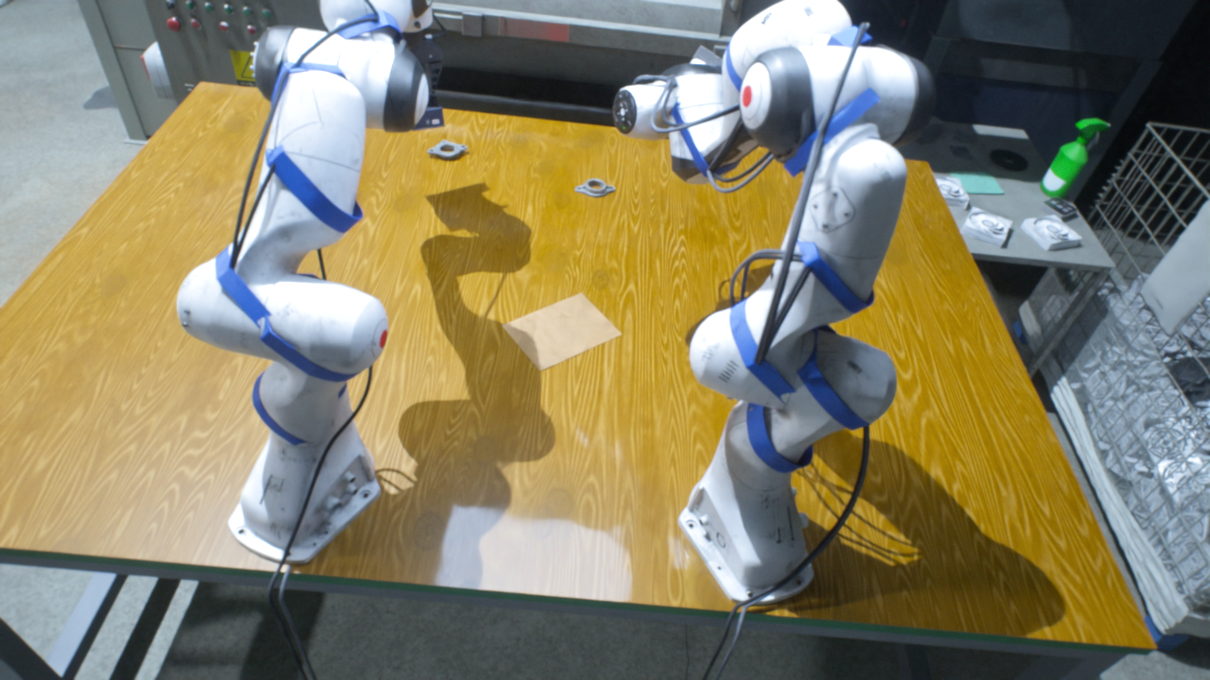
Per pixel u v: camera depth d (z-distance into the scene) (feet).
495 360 4.547
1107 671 6.570
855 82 2.615
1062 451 4.468
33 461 3.780
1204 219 6.632
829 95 2.596
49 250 8.983
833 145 2.626
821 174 2.640
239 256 2.949
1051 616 3.714
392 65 3.241
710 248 5.512
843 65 2.618
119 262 4.829
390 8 3.335
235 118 6.116
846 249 2.663
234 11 7.705
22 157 10.187
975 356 4.973
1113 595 3.828
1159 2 9.013
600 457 4.123
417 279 4.982
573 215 5.635
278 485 3.481
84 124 10.861
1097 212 11.789
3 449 3.811
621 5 6.679
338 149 2.973
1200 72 11.906
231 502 3.725
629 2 6.676
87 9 9.384
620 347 4.722
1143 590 6.788
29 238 9.095
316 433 3.399
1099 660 3.836
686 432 4.301
